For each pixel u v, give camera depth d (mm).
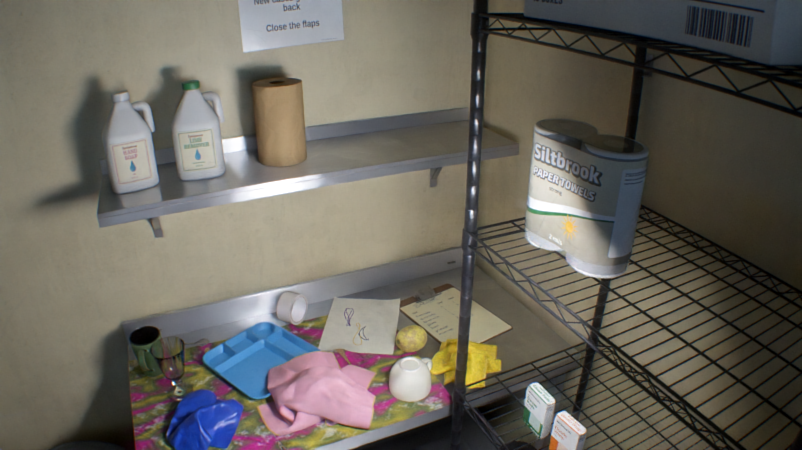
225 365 1469
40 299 1388
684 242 1152
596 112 1328
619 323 1393
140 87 1305
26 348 1418
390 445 2047
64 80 1209
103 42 1218
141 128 1190
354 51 1517
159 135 1377
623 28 708
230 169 1356
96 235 1400
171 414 1304
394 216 1800
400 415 1331
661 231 1210
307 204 1649
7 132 1186
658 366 1283
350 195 1699
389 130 1651
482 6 908
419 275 1920
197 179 1288
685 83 1063
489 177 1839
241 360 1505
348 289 1816
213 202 1232
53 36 1153
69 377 1516
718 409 1119
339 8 1446
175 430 1209
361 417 1266
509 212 1772
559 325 1637
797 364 917
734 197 1009
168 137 1390
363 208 1738
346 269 1802
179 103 1367
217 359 1506
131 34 1242
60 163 1283
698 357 1160
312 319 1696
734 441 583
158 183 1277
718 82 987
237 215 1565
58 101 1221
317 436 1263
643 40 649
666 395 1240
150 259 1499
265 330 1636
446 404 1365
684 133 1095
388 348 1570
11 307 1354
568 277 1558
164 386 1397
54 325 1436
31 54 1144
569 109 1416
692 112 1064
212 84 1386
